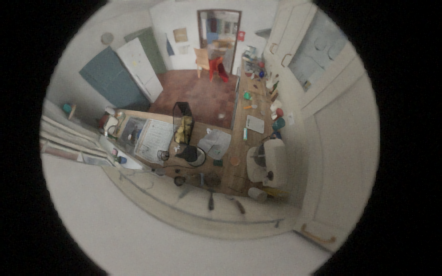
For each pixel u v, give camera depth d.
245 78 1.169
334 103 0.089
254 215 0.303
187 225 0.183
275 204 0.439
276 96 0.895
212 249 0.102
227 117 1.953
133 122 1.052
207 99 2.136
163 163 0.756
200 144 0.817
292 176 0.499
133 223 0.097
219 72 2.200
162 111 2.051
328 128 0.129
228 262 0.059
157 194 0.318
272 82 0.963
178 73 2.659
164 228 0.139
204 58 1.627
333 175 0.077
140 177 0.403
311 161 0.193
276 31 0.315
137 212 0.146
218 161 0.745
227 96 2.171
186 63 2.474
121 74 0.830
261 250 0.080
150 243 0.068
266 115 0.927
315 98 0.183
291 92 0.652
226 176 0.723
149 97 1.894
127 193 0.192
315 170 0.160
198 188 0.678
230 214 0.315
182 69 2.761
